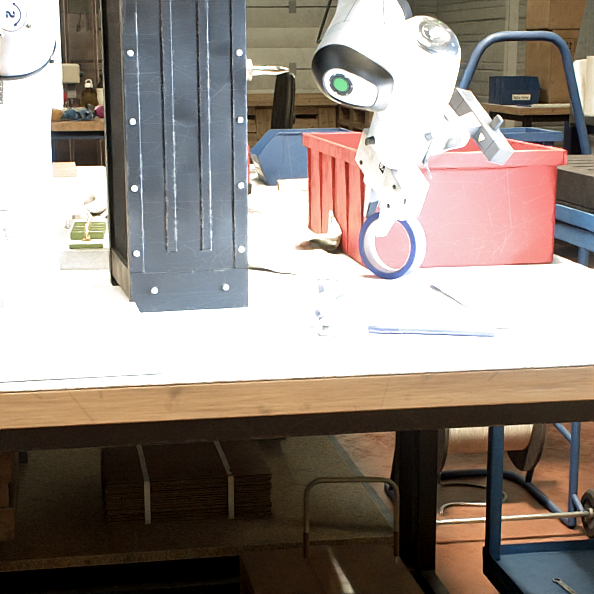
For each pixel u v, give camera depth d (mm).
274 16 10829
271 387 1296
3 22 1233
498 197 1921
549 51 7210
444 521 3106
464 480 3604
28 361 1296
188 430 1349
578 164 2180
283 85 6229
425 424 1388
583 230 1990
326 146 2139
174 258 1611
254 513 2849
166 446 3038
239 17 1566
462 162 1885
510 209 1928
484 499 3452
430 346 1423
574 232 2025
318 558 2481
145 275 1606
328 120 10834
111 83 1742
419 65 1581
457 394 1328
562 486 3551
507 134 3068
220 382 1289
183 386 1282
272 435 1365
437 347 1418
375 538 2731
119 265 1722
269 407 1300
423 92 1605
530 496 3474
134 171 1576
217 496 2828
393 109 1641
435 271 1901
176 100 1571
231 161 1602
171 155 1582
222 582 2557
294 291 1753
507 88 7543
